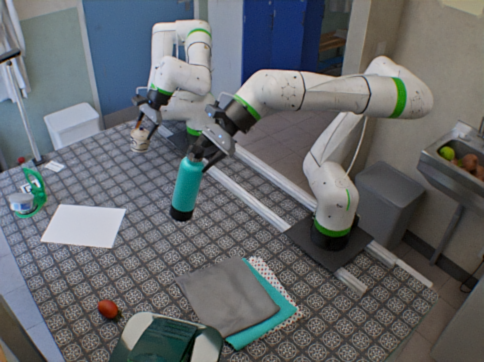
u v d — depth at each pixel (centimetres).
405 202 207.2
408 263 233.1
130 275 136.5
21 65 235.9
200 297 127.8
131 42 287.1
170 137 195.9
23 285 214.0
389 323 123.0
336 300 130.2
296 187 174.9
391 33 191.3
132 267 139.2
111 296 129.4
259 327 119.4
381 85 106.3
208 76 164.1
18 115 259.4
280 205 165.5
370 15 172.4
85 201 164.8
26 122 170.6
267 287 131.1
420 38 185.2
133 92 311.9
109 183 174.1
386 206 212.6
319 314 126.1
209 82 163.7
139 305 127.3
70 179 175.7
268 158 311.8
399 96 107.3
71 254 142.5
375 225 225.6
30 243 145.6
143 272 137.7
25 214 156.4
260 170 181.0
